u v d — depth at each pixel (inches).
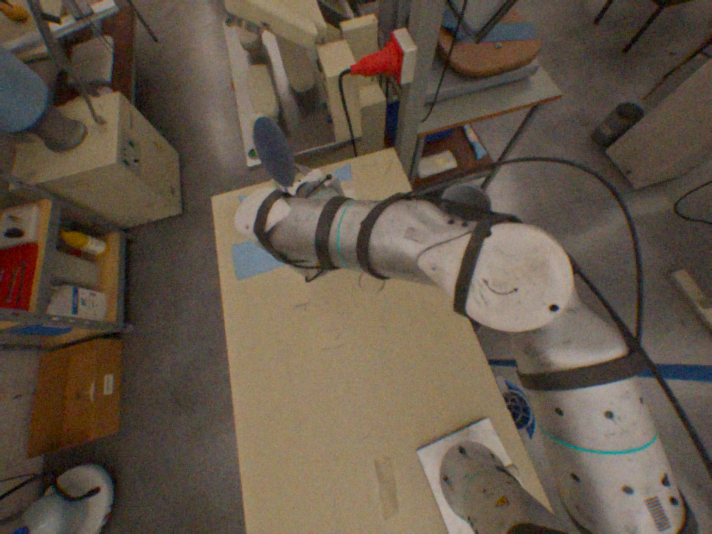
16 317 43.36
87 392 59.26
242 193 38.03
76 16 55.17
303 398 28.29
